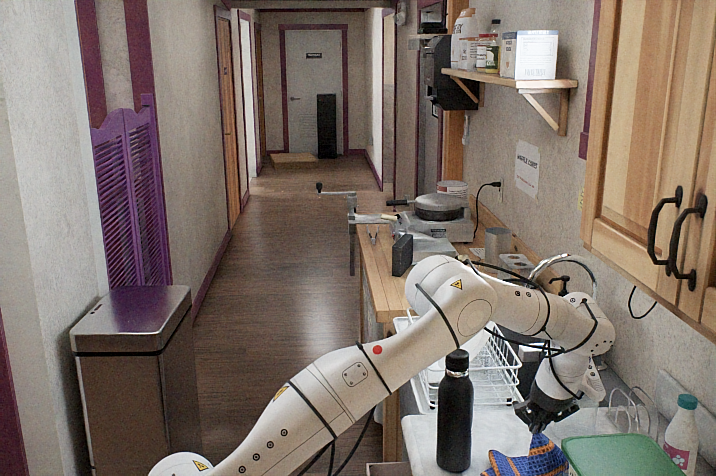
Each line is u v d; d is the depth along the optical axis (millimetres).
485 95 3190
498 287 935
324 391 786
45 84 2118
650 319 1645
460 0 3472
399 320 2155
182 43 4333
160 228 3714
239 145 7377
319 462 2893
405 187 6192
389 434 2328
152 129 3579
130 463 2259
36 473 2180
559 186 2242
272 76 10745
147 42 3481
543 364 1147
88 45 3468
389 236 3049
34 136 2026
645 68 991
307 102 10900
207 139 5229
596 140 1168
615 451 1251
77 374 2178
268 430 775
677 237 853
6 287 1995
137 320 2214
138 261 3270
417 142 5311
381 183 8335
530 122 2529
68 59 2321
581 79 2034
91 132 2539
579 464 1213
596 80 1162
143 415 2206
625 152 1062
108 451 2246
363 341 3623
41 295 2048
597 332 1002
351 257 3392
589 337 1000
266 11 10442
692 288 874
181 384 2400
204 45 5197
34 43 2042
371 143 9672
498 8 2928
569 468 1242
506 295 935
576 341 1004
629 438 1292
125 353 2135
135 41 3475
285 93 10817
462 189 3279
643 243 1030
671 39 917
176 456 815
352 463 2884
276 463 774
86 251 2453
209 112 5360
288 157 10292
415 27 5338
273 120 10945
